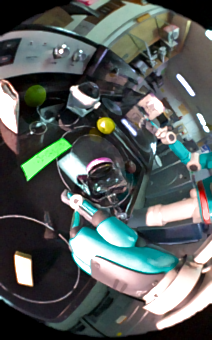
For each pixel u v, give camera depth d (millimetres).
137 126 689
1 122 156
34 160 199
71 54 199
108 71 390
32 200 166
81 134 323
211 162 322
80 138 314
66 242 171
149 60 1172
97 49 245
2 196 125
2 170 140
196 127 5326
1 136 152
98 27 338
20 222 131
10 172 152
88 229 56
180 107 5198
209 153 340
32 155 199
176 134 3050
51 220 175
